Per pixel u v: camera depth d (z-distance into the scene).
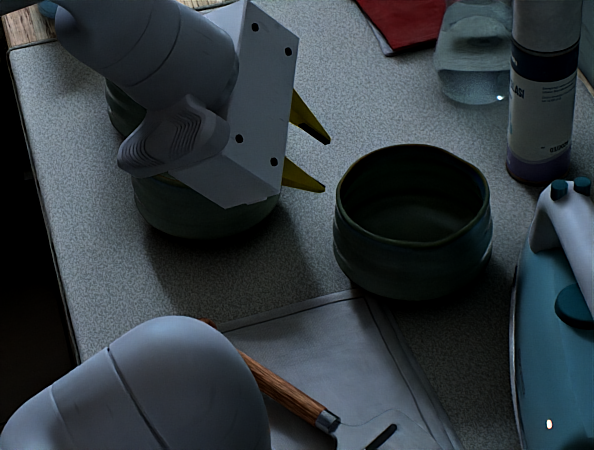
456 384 1.205
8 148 2.681
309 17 1.577
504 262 1.294
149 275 1.333
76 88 1.538
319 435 1.182
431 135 1.422
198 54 1.082
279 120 1.143
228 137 1.068
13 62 1.584
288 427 1.191
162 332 0.604
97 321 1.301
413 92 1.470
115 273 1.340
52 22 1.625
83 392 0.602
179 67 1.077
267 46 1.152
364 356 1.234
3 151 2.676
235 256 1.338
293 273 1.314
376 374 1.219
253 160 1.112
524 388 1.147
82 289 1.331
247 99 1.123
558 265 1.178
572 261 1.102
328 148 1.426
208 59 1.087
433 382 1.209
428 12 1.546
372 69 1.503
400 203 1.332
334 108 1.467
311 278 1.307
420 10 1.550
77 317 1.307
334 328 1.260
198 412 0.587
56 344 2.515
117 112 1.430
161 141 1.087
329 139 1.220
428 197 1.331
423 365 1.223
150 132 1.102
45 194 1.428
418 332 1.249
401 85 1.480
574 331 1.128
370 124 1.444
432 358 1.227
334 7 1.585
